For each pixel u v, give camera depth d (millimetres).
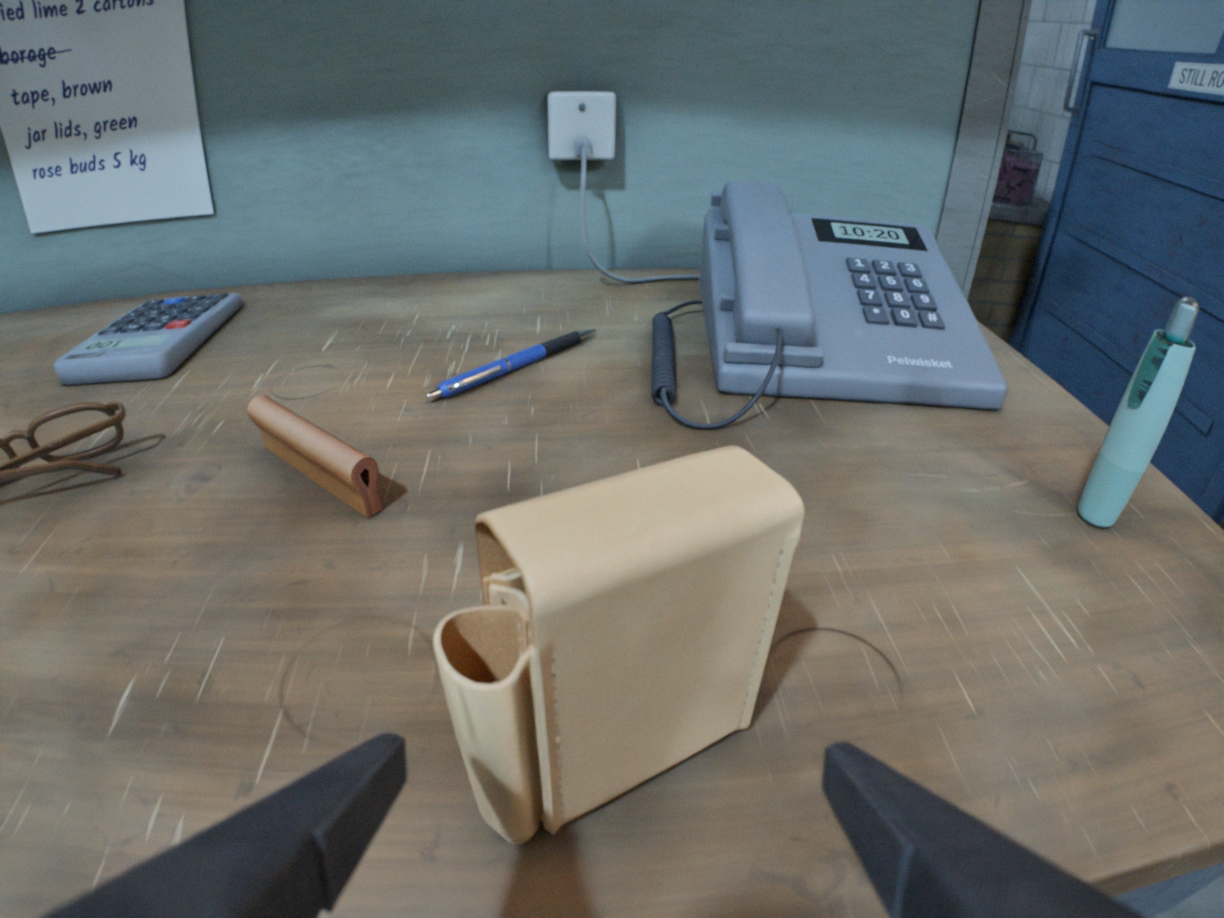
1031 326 1907
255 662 228
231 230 554
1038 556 284
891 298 435
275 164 526
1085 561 280
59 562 264
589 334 466
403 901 162
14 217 511
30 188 495
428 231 577
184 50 455
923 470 341
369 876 167
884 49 511
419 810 186
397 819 183
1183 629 242
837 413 390
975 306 1958
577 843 180
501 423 372
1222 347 1172
